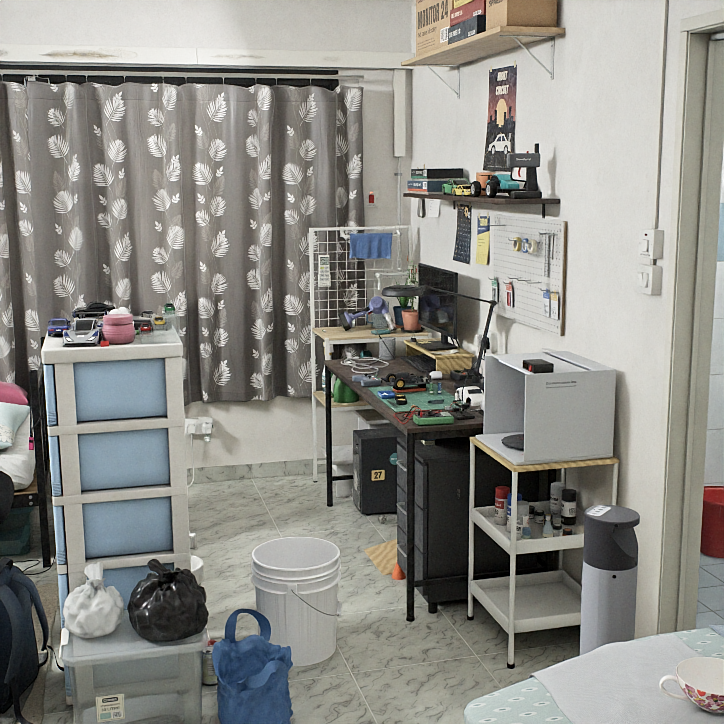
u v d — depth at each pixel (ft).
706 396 10.014
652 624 10.460
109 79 16.124
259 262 17.064
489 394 11.723
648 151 10.097
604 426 10.865
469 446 12.521
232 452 17.798
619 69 10.560
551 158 12.249
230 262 16.938
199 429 17.459
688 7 9.289
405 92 17.290
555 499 11.885
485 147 14.198
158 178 16.372
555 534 11.178
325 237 17.157
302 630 11.032
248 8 16.514
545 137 12.379
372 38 17.116
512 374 11.752
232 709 9.615
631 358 10.649
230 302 17.085
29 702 10.353
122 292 16.543
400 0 17.079
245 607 12.639
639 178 10.292
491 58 13.902
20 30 15.706
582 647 7.184
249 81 16.683
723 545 14.037
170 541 10.249
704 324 9.860
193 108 16.294
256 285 17.177
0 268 15.925
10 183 15.921
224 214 16.820
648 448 10.413
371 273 17.856
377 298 16.717
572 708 4.742
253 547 14.658
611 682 4.980
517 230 13.185
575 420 10.762
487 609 11.603
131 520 10.101
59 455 9.788
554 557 12.800
